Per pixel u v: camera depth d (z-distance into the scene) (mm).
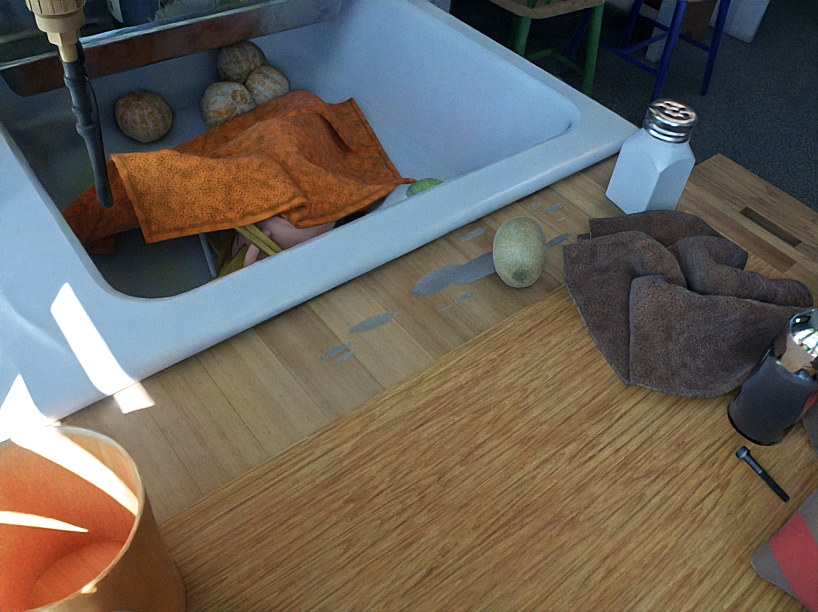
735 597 368
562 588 363
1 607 294
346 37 954
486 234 569
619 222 552
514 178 603
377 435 419
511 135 783
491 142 811
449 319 497
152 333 440
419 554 368
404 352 471
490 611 351
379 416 428
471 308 507
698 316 468
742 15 2938
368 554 365
